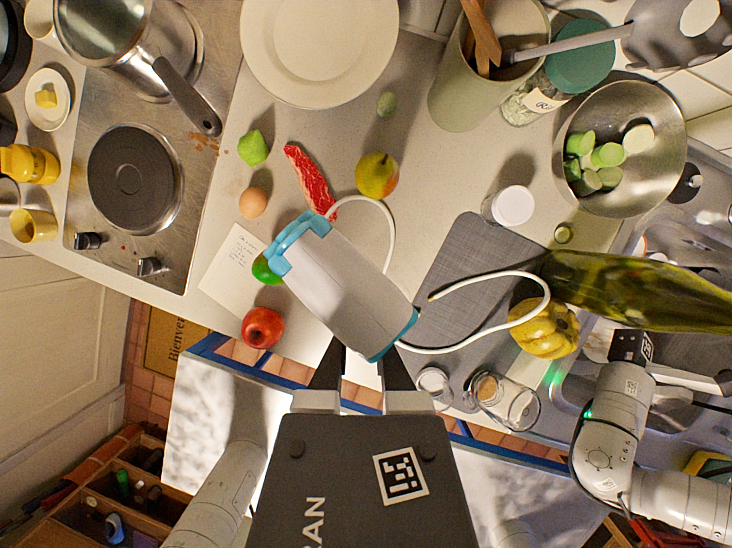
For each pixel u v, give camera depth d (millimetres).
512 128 371
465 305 421
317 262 98
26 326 936
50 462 1192
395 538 62
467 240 403
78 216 449
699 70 247
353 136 392
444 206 399
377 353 112
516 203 339
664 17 156
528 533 444
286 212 420
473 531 63
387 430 89
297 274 102
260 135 364
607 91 299
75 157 430
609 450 318
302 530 64
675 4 148
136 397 1612
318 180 398
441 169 390
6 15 369
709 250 414
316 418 94
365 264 110
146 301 471
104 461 1368
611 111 327
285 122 396
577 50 242
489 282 411
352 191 406
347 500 70
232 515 358
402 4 326
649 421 472
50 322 1028
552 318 339
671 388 346
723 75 238
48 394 1101
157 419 1628
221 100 394
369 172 328
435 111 353
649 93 289
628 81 283
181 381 473
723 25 131
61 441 1233
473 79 250
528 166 378
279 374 1486
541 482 450
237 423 479
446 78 285
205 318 466
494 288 412
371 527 64
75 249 427
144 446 1519
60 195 450
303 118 393
